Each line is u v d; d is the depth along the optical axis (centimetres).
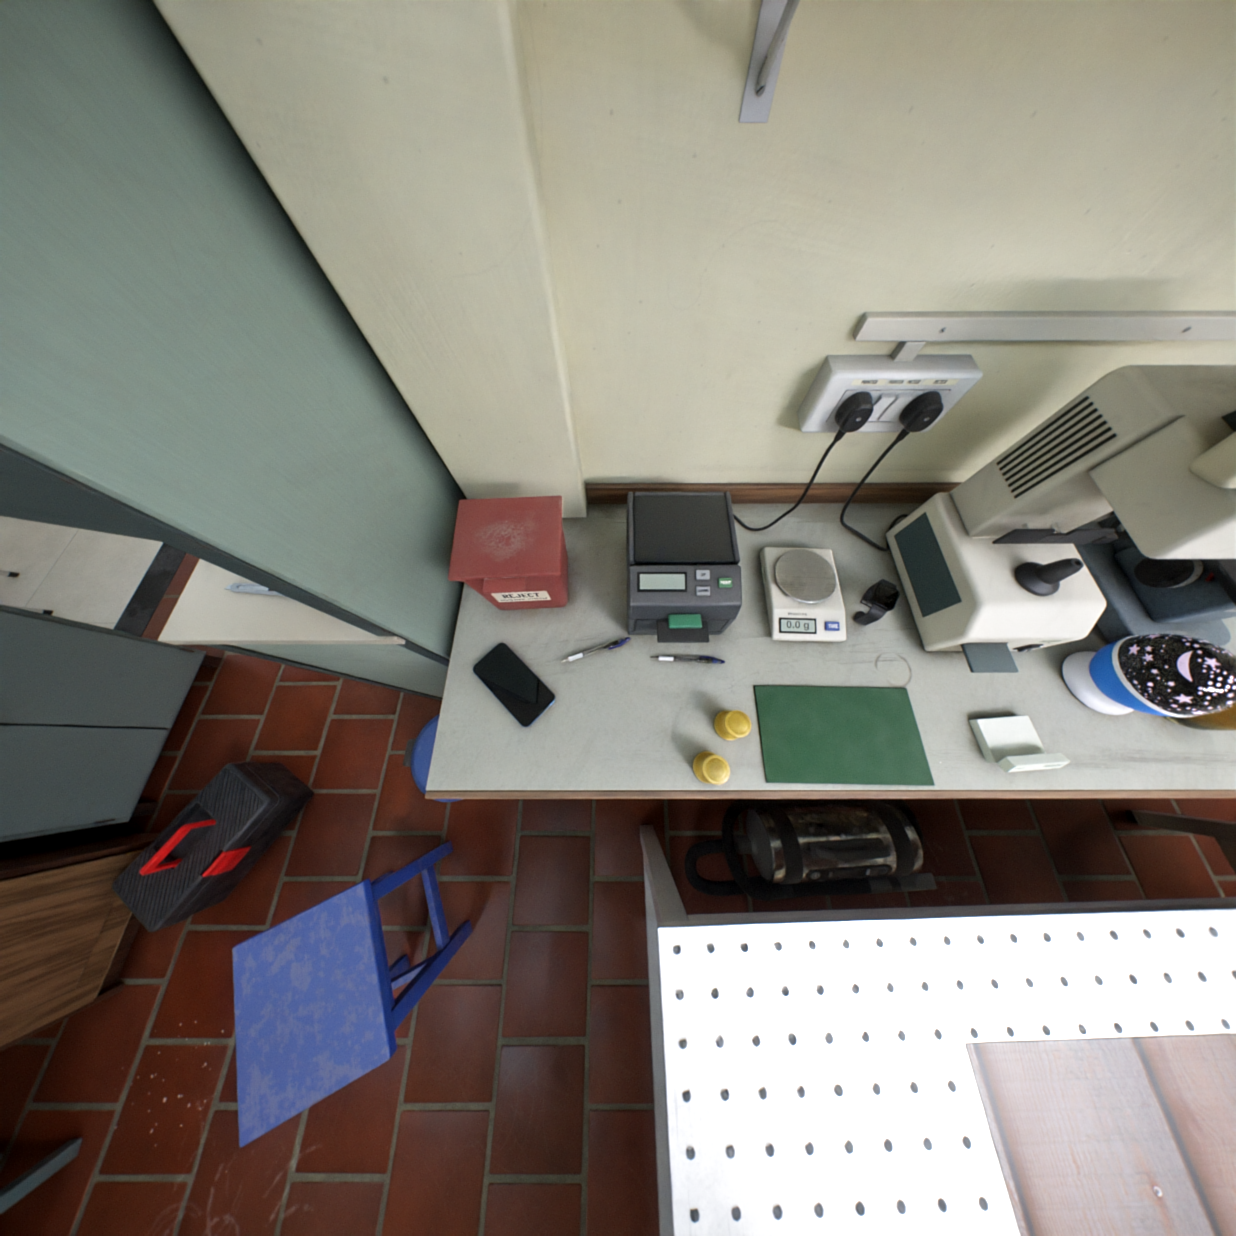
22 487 21.0
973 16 23.7
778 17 23.6
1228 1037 45.4
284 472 31.7
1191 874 112.7
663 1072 80.3
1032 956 48.6
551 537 48.5
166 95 23.5
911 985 47.5
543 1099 94.1
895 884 96.6
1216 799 120.7
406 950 105.9
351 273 33.3
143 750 114.9
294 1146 91.1
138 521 23.6
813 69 25.6
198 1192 88.1
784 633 57.9
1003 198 31.7
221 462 26.7
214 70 23.2
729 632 59.9
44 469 19.1
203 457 25.6
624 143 28.7
